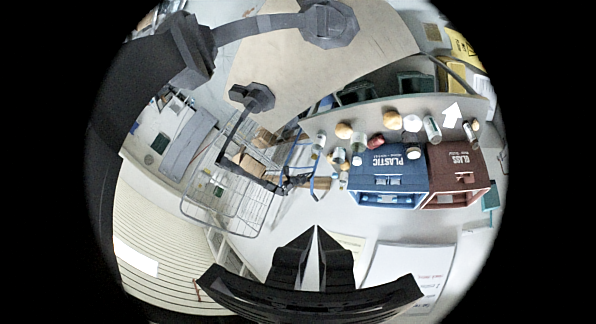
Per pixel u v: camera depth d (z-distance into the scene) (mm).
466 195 197
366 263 526
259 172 1259
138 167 1217
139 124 1098
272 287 50
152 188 1520
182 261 840
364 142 415
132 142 1026
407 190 361
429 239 335
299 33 263
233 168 466
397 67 511
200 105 2142
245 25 96
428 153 346
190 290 483
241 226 1476
